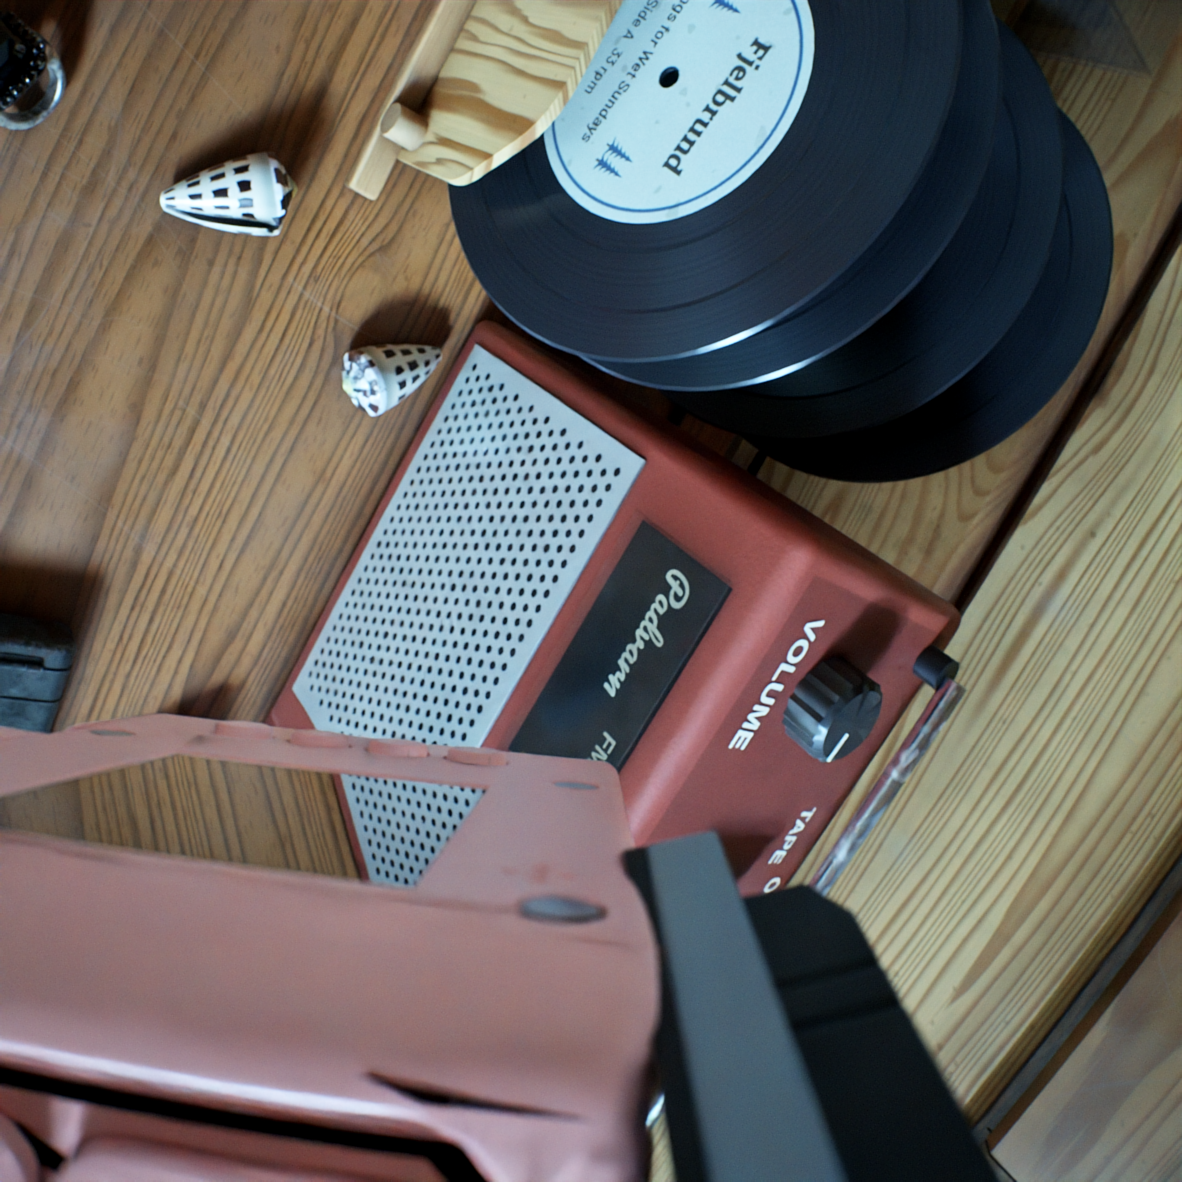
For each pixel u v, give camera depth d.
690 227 0.284
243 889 0.052
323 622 0.410
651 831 0.283
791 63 0.272
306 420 0.380
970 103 0.269
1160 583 0.377
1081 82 0.445
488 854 0.066
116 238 0.310
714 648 0.275
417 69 0.333
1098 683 0.386
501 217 0.323
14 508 0.330
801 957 0.058
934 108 0.249
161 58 0.292
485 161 0.305
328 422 0.385
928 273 0.321
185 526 0.371
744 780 0.299
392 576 0.383
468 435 0.373
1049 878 0.381
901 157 0.252
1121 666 0.381
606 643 0.301
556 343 0.305
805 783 0.323
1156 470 0.387
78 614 0.362
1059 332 0.345
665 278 0.287
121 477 0.348
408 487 0.391
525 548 0.335
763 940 0.061
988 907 0.395
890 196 0.253
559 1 0.298
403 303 0.380
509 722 0.321
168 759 0.093
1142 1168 0.328
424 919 0.051
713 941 0.055
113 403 0.334
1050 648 0.403
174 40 0.292
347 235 0.354
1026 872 0.388
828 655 0.293
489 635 0.336
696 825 0.296
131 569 0.366
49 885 0.050
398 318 0.382
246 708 0.426
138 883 0.051
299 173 0.334
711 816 0.299
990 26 0.267
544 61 0.295
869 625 0.299
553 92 0.288
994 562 0.430
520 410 0.356
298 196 0.338
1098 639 0.390
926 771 0.428
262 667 0.421
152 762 0.090
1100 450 0.406
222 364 0.350
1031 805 0.393
